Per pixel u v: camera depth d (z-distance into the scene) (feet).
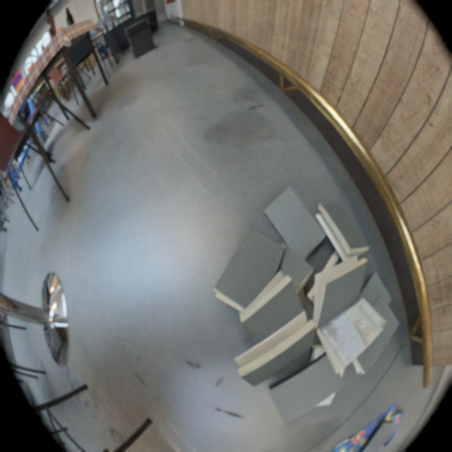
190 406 0.920
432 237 0.647
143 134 2.039
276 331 0.898
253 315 0.821
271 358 0.766
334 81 1.339
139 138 2.013
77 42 1.469
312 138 1.937
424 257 0.767
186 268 1.377
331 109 1.170
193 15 4.180
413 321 0.870
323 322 0.963
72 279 1.267
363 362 0.716
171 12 6.931
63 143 2.432
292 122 2.044
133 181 1.731
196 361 1.091
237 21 2.320
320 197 1.611
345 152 1.677
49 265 1.289
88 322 1.112
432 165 0.534
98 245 1.442
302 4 0.998
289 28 1.446
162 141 1.947
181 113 2.155
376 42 0.572
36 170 2.342
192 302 1.274
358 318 0.887
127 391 0.896
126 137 2.058
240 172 1.724
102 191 1.708
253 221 1.525
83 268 1.332
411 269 0.699
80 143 2.228
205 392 0.984
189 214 1.560
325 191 1.638
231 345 1.147
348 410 0.755
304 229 1.385
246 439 0.777
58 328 0.937
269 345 0.898
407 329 0.940
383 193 0.909
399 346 0.891
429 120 0.421
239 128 1.980
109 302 1.227
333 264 1.242
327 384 0.754
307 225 1.387
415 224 0.876
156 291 1.298
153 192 1.662
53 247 1.401
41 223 1.562
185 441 0.739
